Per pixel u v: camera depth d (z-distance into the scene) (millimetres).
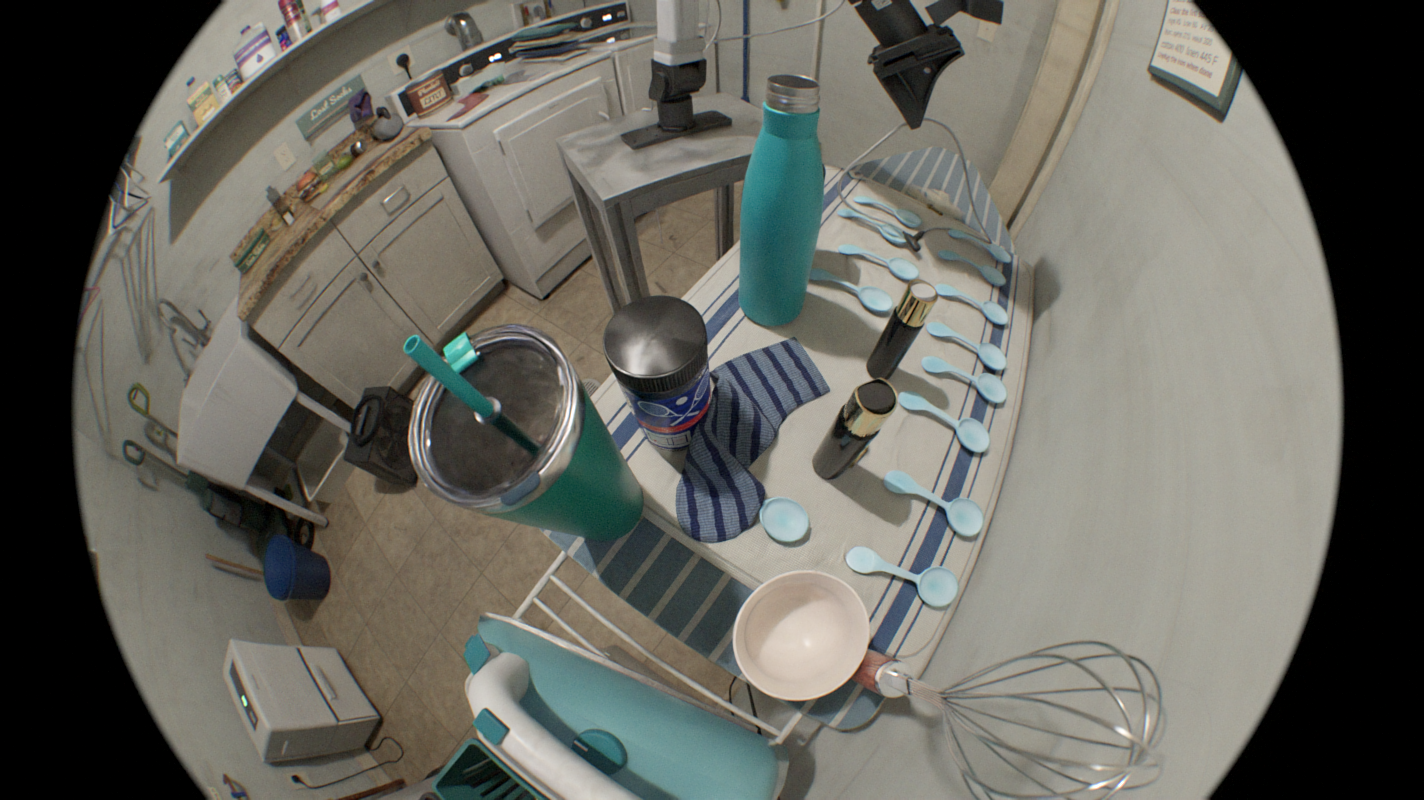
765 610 259
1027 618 185
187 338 548
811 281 443
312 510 1216
